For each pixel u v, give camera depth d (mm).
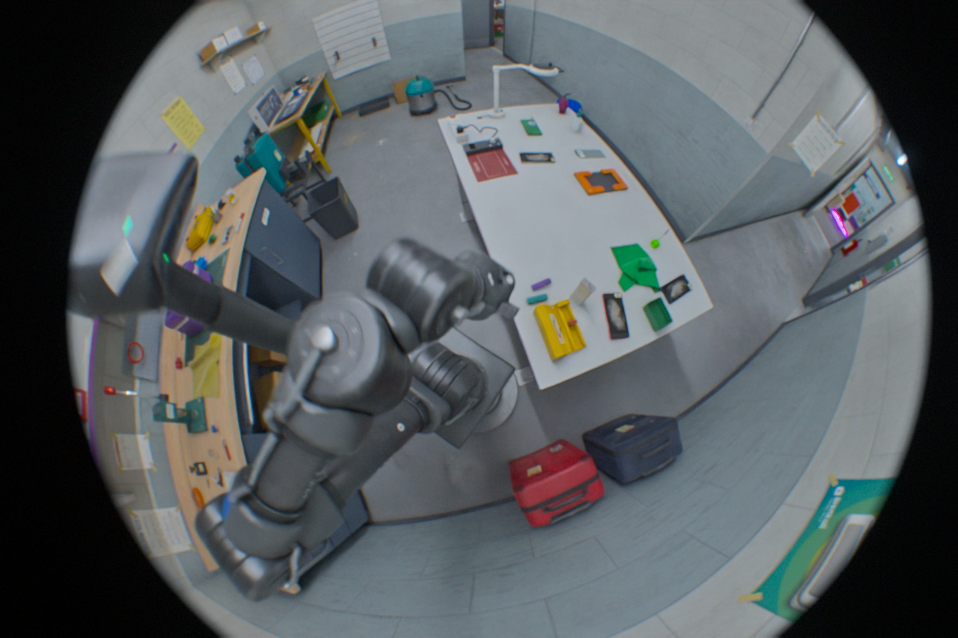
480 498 1225
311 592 356
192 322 525
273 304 1291
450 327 226
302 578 427
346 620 264
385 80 2339
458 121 1008
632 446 866
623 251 814
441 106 2457
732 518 342
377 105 2557
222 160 952
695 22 579
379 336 149
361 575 546
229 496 85
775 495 287
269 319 226
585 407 1411
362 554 722
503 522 940
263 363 1125
